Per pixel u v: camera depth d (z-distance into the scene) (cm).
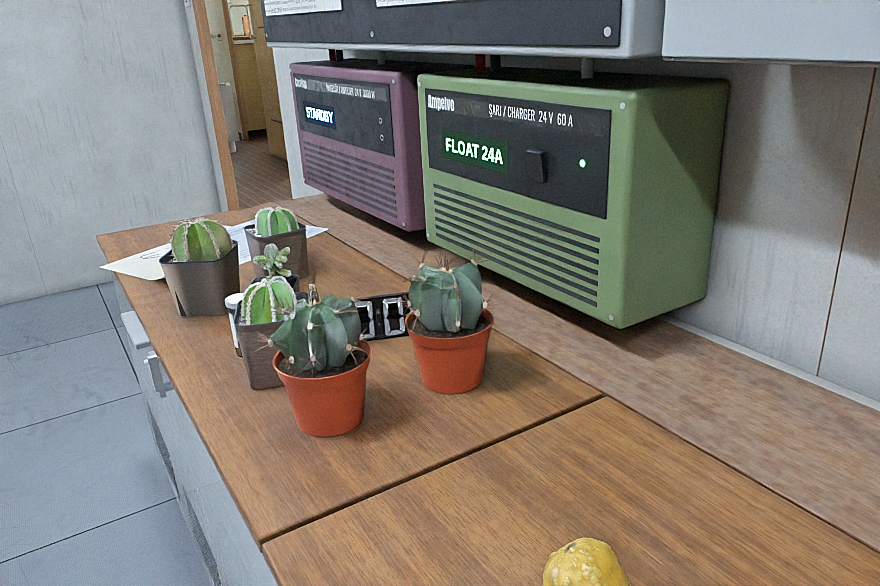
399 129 116.2
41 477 170.4
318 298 69.7
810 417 71.0
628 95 71.7
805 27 50.8
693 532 56.4
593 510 59.5
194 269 99.7
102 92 277.4
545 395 77.6
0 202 270.1
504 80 89.8
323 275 117.6
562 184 83.5
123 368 223.3
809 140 72.9
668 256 82.1
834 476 62.1
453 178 105.1
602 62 95.2
